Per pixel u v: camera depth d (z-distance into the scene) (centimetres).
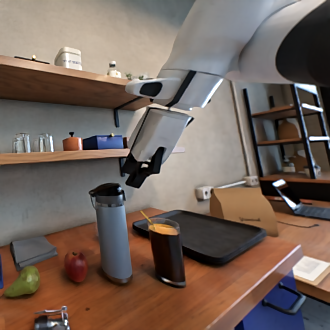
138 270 42.2
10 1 74.1
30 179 68.2
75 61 60.9
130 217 80.3
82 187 77.7
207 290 34.5
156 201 96.8
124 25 104.0
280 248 47.0
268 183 151.2
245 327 35.8
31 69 48.1
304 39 15.2
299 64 15.9
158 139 26.3
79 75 54.8
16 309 33.3
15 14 74.4
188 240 52.2
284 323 43.3
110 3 101.2
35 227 66.7
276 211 109.3
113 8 101.7
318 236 76.0
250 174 146.7
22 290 35.3
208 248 47.0
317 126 194.4
